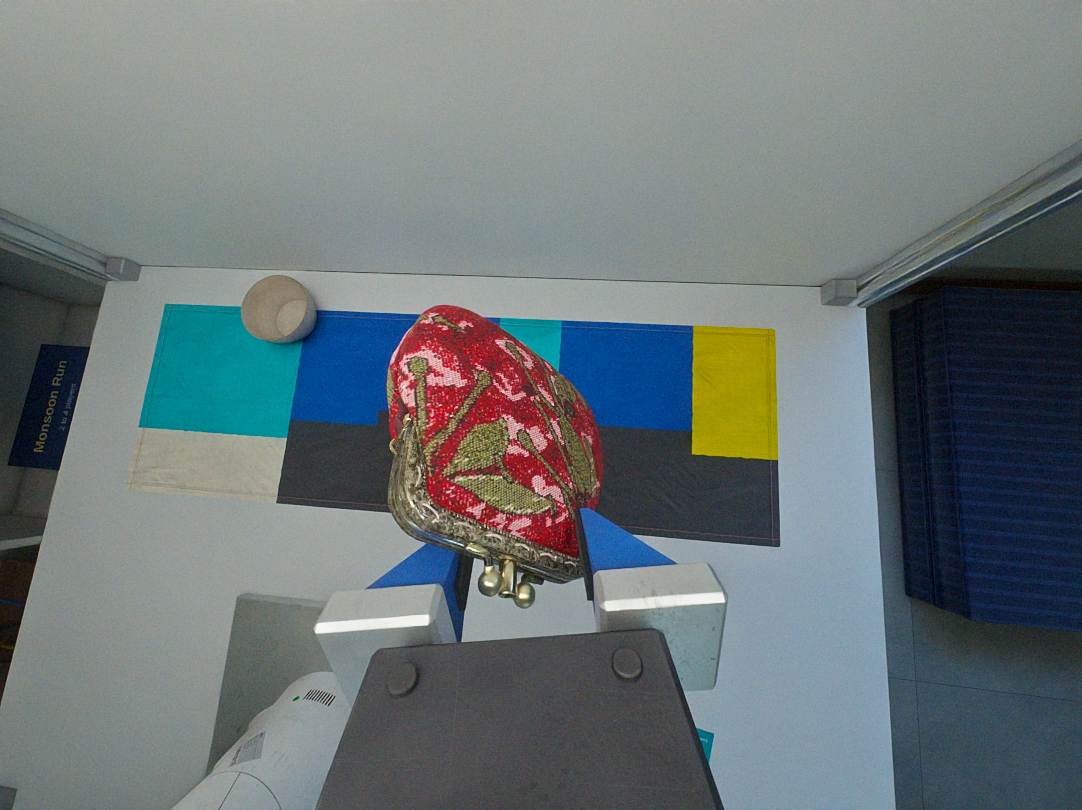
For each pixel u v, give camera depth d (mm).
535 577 134
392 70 278
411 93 295
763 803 452
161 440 584
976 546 987
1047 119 279
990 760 1066
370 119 321
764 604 484
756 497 504
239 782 346
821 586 482
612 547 115
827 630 474
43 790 520
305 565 538
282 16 248
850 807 445
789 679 469
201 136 353
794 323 535
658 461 521
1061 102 266
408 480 108
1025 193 331
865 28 231
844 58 249
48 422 944
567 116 305
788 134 306
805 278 522
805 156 326
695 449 519
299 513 550
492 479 124
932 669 1110
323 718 437
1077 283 1147
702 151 328
